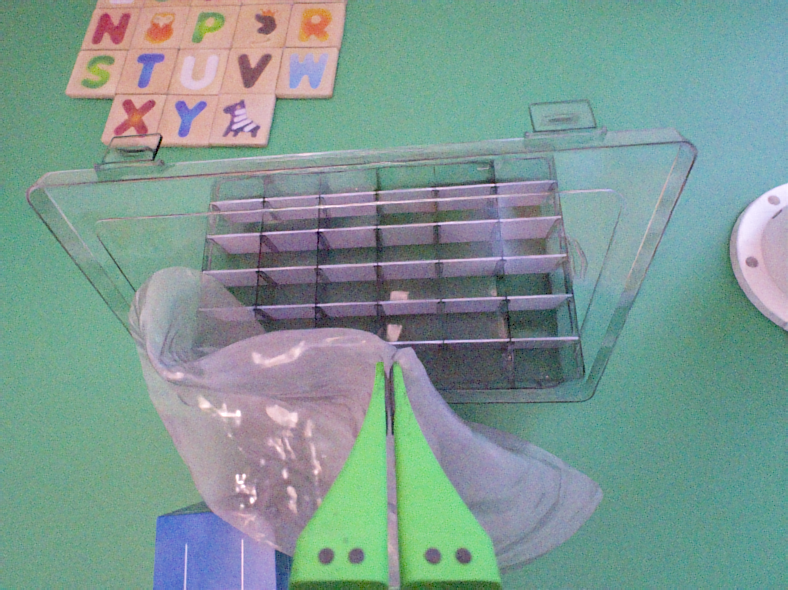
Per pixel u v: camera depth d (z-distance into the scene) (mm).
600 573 282
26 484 338
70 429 347
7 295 389
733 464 291
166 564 242
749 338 312
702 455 295
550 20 410
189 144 406
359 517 128
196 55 435
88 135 430
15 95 456
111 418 346
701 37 387
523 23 412
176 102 421
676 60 383
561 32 405
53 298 383
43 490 336
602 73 388
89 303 377
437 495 135
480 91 396
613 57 391
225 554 240
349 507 131
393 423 173
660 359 315
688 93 373
